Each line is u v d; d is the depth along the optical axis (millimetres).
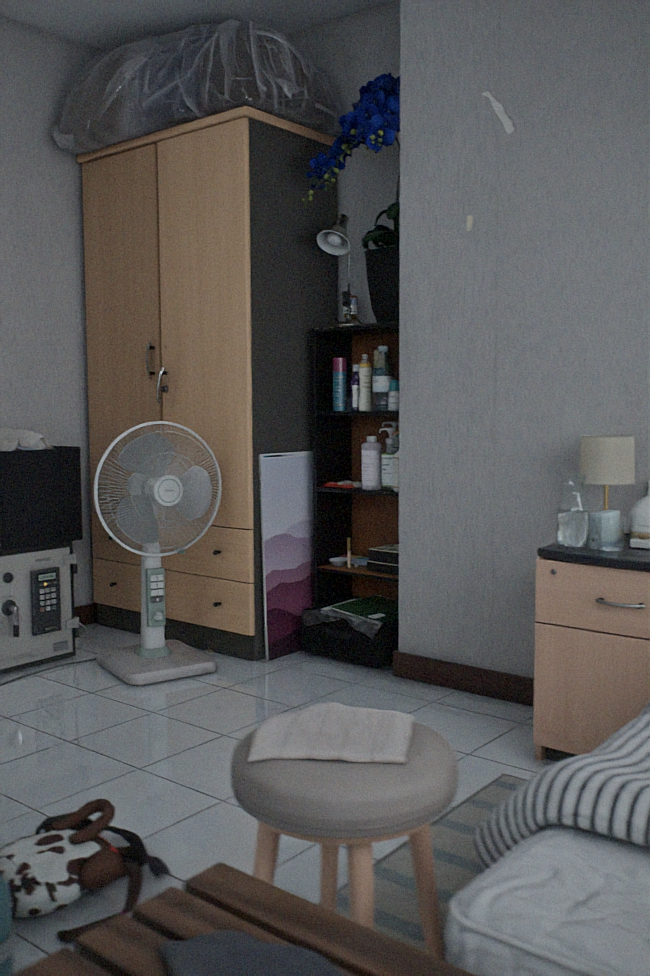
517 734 2519
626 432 2519
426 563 2968
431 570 2957
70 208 3655
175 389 3383
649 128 2421
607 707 2187
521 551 2748
